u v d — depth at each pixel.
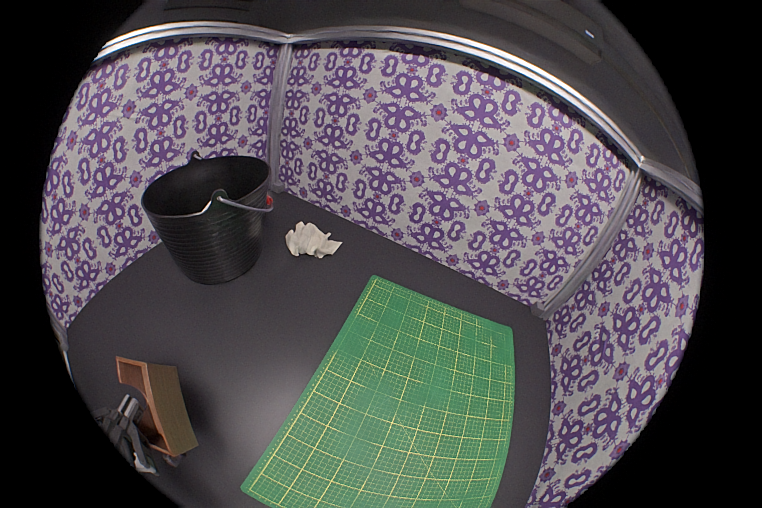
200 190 0.459
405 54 0.389
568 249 0.429
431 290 0.552
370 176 0.621
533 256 0.499
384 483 0.159
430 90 0.422
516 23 0.438
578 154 0.311
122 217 0.259
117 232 0.250
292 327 0.380
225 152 0.538
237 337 0.322
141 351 0.185
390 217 0.662
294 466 0.161
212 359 0.265
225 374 0.255
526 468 0.134
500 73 0.318
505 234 0.516
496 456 0.187
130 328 0.200
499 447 0.204
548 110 0.305
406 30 0.320
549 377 0.342
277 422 0.221
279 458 0.165
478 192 0.501
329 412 0.260
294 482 0.133
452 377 0.350
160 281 0.332
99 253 0.188
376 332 0.415
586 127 0.262
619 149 0.216
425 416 0.277
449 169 0.508
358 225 0.727
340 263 0.561
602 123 0.207
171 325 0.272
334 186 0.697
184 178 0.399
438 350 0.402
